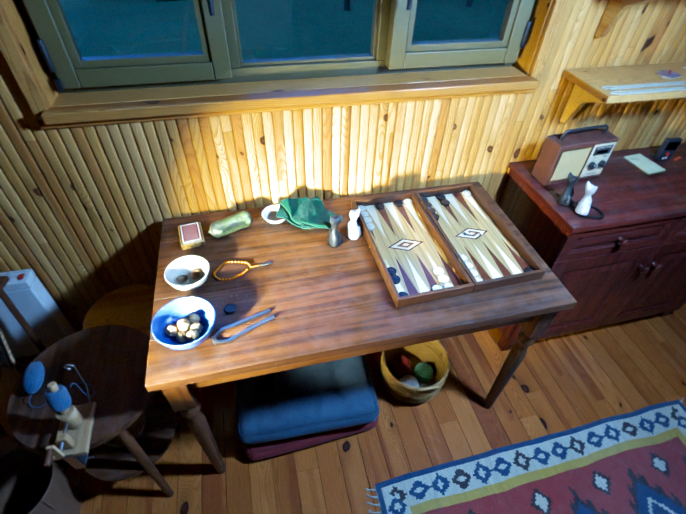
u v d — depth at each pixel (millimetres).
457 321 1152
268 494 1486
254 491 1492
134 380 1181
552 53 1378
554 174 1511
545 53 1351
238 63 1241
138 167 1299
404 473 1554
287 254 1318
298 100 1226
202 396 1742
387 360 1848
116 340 1274
